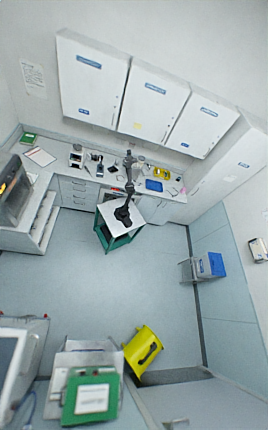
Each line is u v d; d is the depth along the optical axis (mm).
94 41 1142
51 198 1975
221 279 2012
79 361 1129
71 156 1714
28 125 1819
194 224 2837
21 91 1503
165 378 1607
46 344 1637
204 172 1886
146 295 2234
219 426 947
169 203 2202
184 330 2149
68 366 1096
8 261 1904
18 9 1039
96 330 1844
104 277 2180
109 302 2043
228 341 1725
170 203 2201
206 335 2055
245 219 1828
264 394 1276
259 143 1439
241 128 1416
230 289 1849
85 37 1128
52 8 1036
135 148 2074
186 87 1257
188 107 1367
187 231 3006
